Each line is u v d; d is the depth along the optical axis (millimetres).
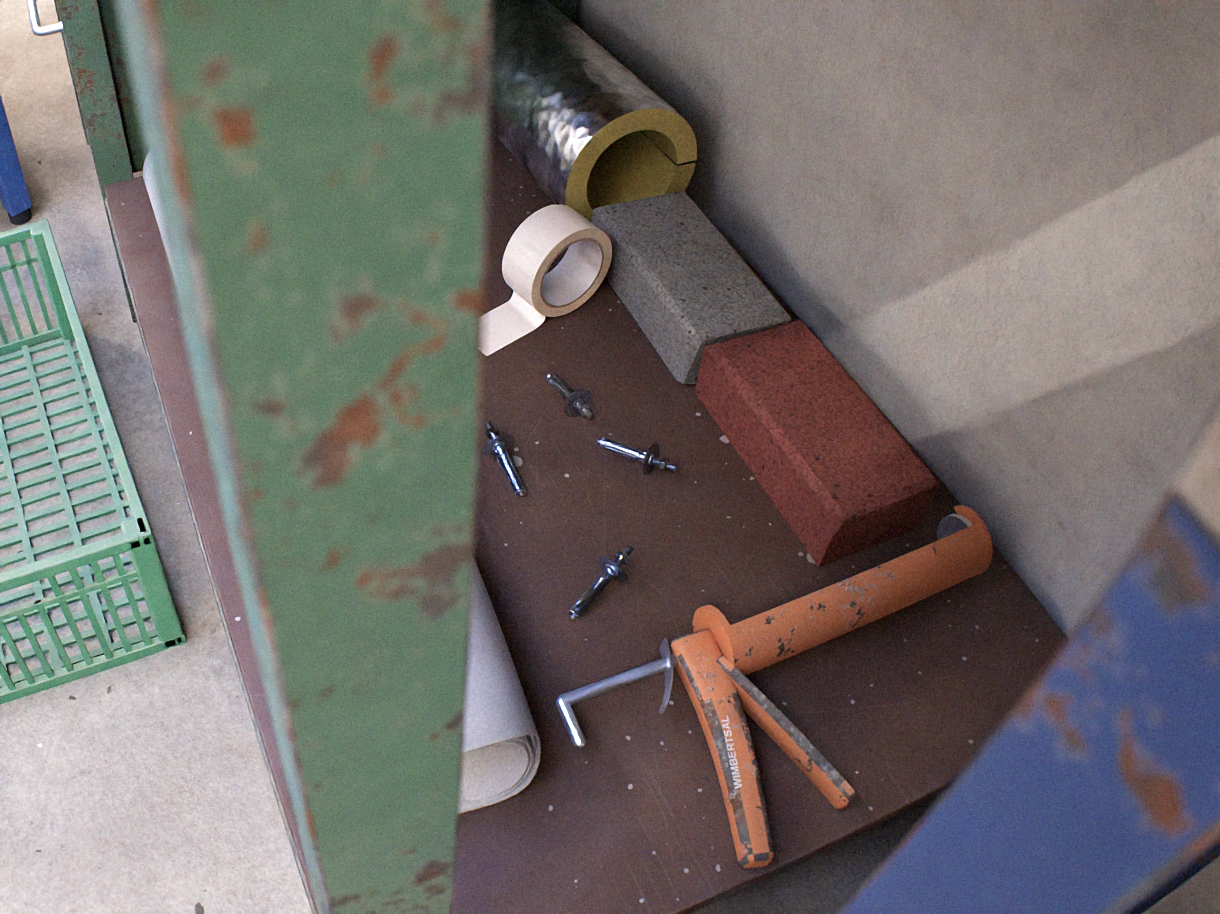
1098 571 670
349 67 122
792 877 794
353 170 131
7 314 1391
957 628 715
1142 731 115
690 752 675
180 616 1037
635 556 794
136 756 931
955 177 733
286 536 174
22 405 1258
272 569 179
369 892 295
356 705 217
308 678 205
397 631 203
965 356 772
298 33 117
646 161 1072
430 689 222
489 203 1127
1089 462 662
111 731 950
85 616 1038
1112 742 121
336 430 161
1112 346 620
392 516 179
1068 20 583
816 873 793
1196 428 561
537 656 741
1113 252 601
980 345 752
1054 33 599
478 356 159
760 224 1015
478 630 674
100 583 917
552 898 615
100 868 855
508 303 1010
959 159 723
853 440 777
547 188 1047
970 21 670
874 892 189
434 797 261
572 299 988
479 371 162
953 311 774
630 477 849
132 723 955
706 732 662
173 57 114
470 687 630
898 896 180
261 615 189
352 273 142
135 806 896
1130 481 626
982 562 709
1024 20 620
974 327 754
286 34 117
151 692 978
